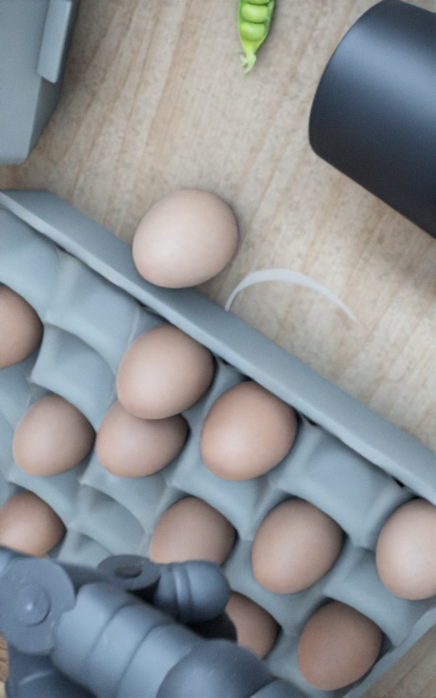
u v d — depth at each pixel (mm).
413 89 300
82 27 437
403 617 493
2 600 167
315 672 484
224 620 224
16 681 173
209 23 401
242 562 538
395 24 310
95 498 588
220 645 156
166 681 151
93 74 449
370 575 502
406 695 563
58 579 164
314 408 439
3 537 591
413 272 412
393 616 494
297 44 385
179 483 516
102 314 506
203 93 422
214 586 211
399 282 418
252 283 463
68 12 391
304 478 476
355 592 499
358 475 476
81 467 565
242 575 544
